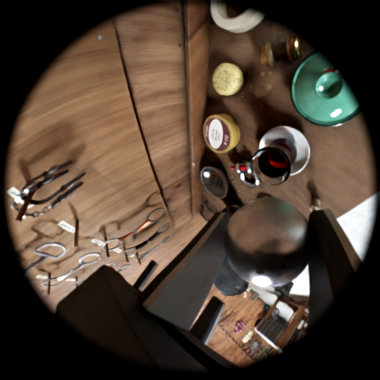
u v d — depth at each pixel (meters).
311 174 0.163
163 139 0.300
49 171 0.119
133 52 0.130
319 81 0.057
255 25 0.092
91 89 0.121
